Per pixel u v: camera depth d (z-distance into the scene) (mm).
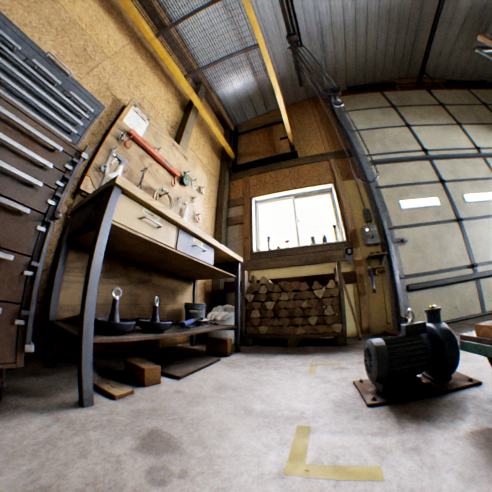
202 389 674
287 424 415
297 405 528
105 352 969
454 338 407
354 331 1784
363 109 2512
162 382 697
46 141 366
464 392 310
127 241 798
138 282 1195
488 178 1429
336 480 190
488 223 1350
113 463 199
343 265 2049
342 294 1568
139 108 1235
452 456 149
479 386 300
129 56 1162
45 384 386
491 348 239
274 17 1650
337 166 2426
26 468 112
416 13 1278
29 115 310
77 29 636
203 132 2613
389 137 2199
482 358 448
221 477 219
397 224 1869
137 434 313
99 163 945
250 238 2601
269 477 220
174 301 1519
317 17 1556
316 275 2112
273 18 1664
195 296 1783
